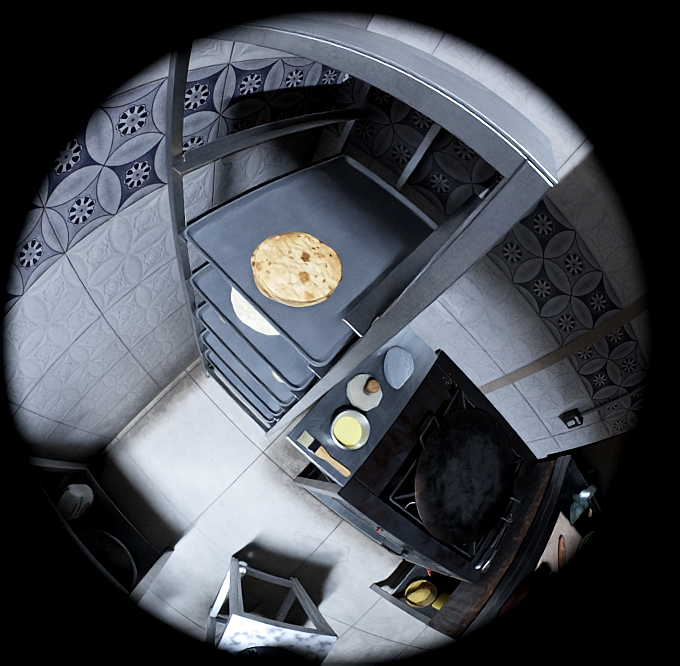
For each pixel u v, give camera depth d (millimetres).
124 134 353
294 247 604
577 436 910
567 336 753
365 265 685
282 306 580
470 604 712
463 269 223
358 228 730
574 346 748
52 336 524
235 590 784
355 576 1343
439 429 980
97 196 414
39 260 362
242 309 755
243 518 1340
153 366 1217
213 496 1341
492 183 654
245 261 595
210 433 1476
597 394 746
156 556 940
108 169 388
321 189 755
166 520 1192
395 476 1102
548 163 146
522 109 433
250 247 612
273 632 576
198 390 1545
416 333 1273
